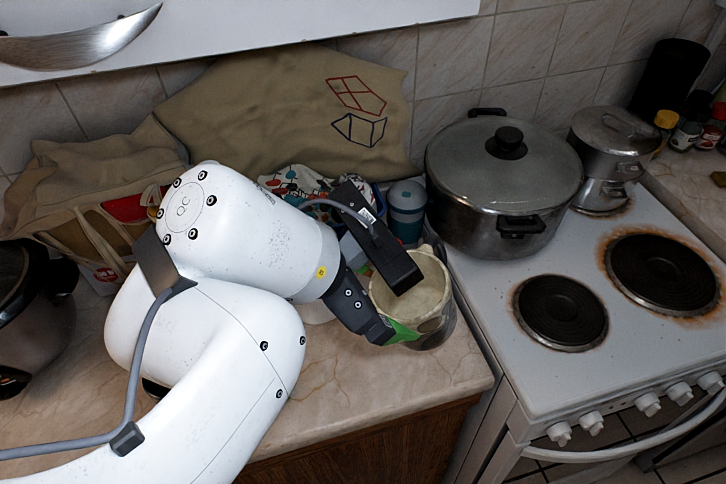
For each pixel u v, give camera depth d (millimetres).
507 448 837
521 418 745
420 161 1071
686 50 971
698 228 935
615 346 769
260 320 258
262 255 318
